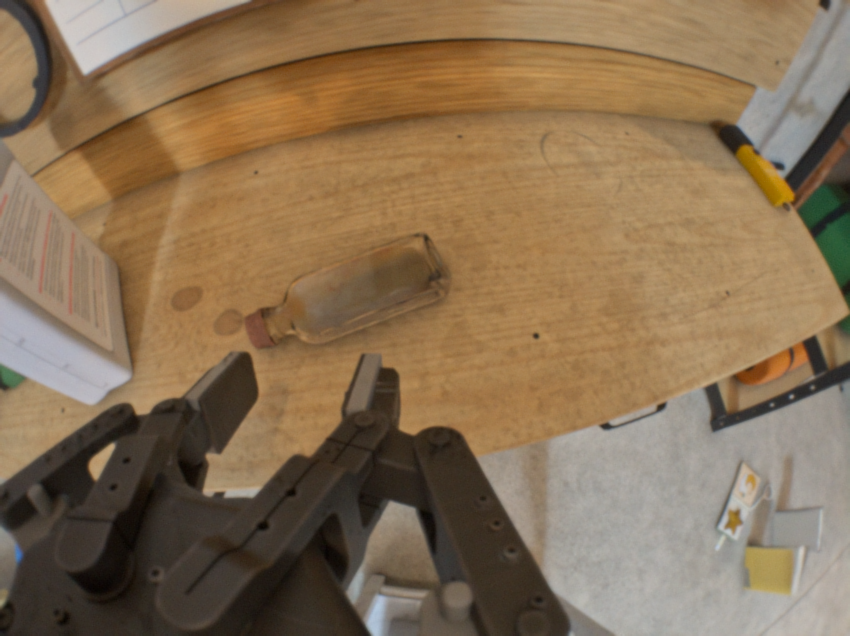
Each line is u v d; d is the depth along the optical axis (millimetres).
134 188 336
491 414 229
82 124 223
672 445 904
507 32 260
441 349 249
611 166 329
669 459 887
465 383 238
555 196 308
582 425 223
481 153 333
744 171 345
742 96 329
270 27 220
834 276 489
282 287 272
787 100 335
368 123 354
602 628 418
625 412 225
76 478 65
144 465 61
